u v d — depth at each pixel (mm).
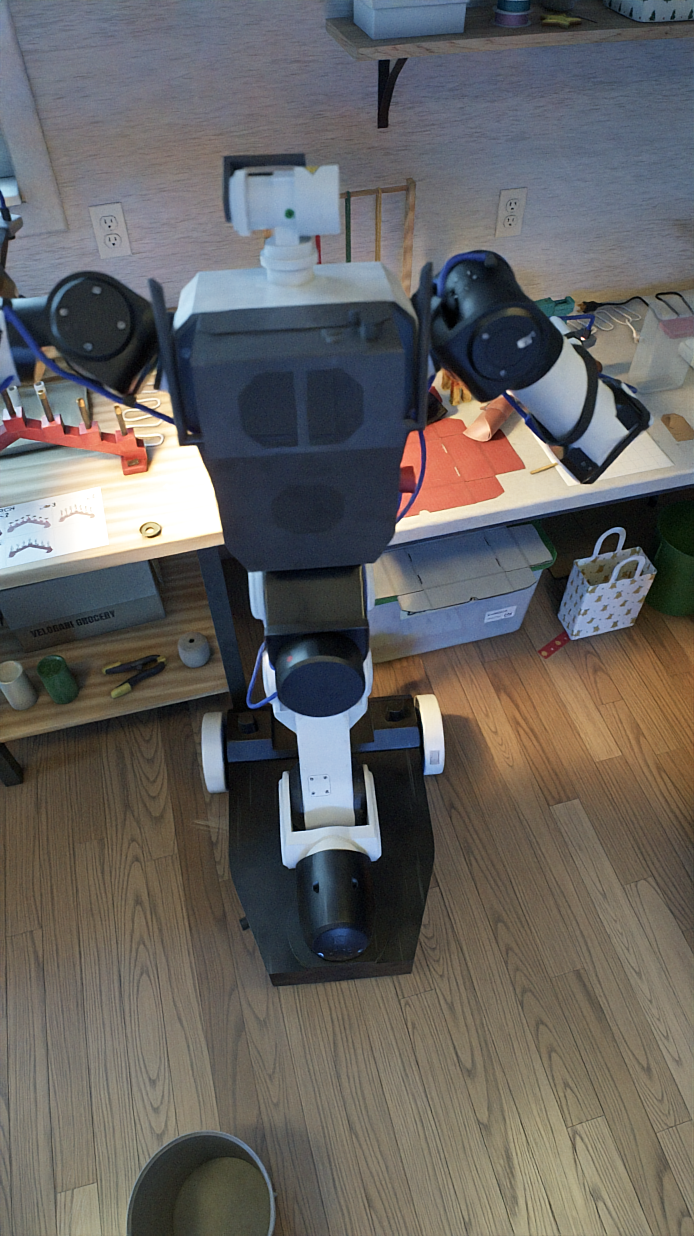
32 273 1662
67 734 2076
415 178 1726
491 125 1678
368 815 1581
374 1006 1643
